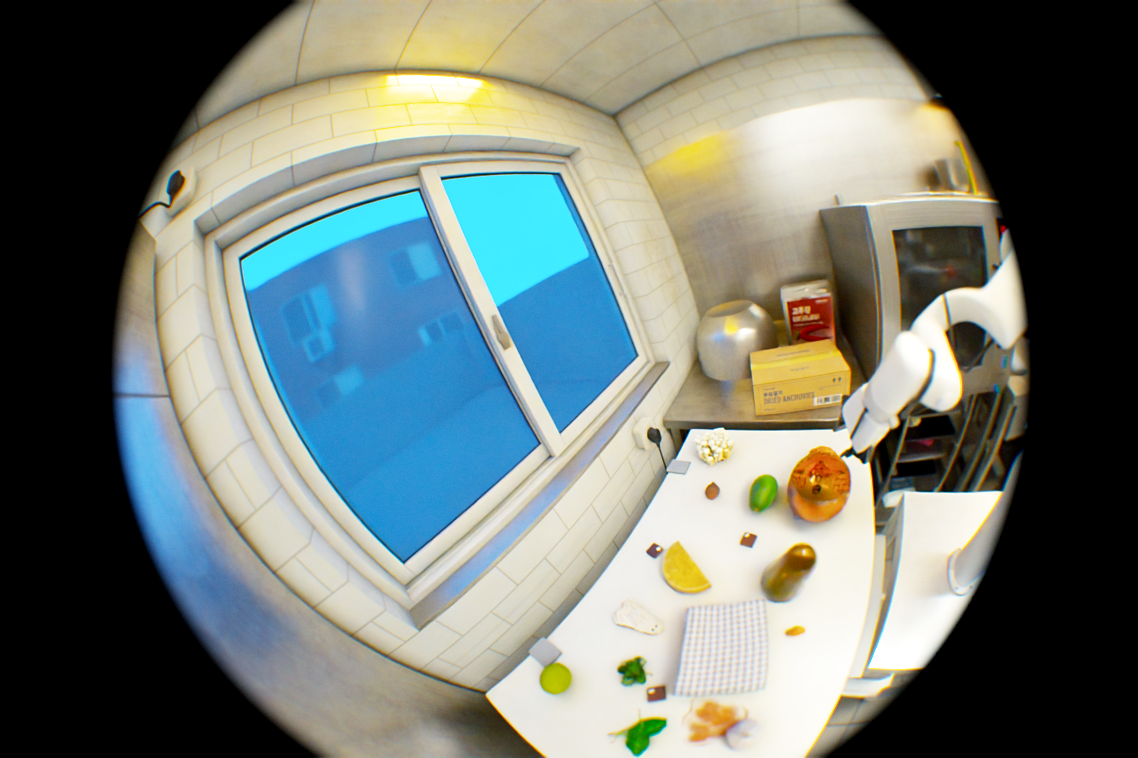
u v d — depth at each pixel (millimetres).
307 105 163
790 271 938
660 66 607
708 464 667
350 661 135
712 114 747
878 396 202
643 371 1034
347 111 248
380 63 234
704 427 861
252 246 227
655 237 1097
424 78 359
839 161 481
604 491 726
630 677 235
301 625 113
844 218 434
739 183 885
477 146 553
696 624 262
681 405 998
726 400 882
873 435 225
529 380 683
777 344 913
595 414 845
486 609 431
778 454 553
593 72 625
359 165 356
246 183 130
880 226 260
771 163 725
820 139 484
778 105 514
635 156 1114
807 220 757
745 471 573
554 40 403
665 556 455
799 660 123
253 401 239
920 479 393
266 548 161
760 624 207
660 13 271
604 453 735
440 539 502
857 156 393
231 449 157
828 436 484
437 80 388
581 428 798
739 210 961
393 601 342
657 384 968
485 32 293
